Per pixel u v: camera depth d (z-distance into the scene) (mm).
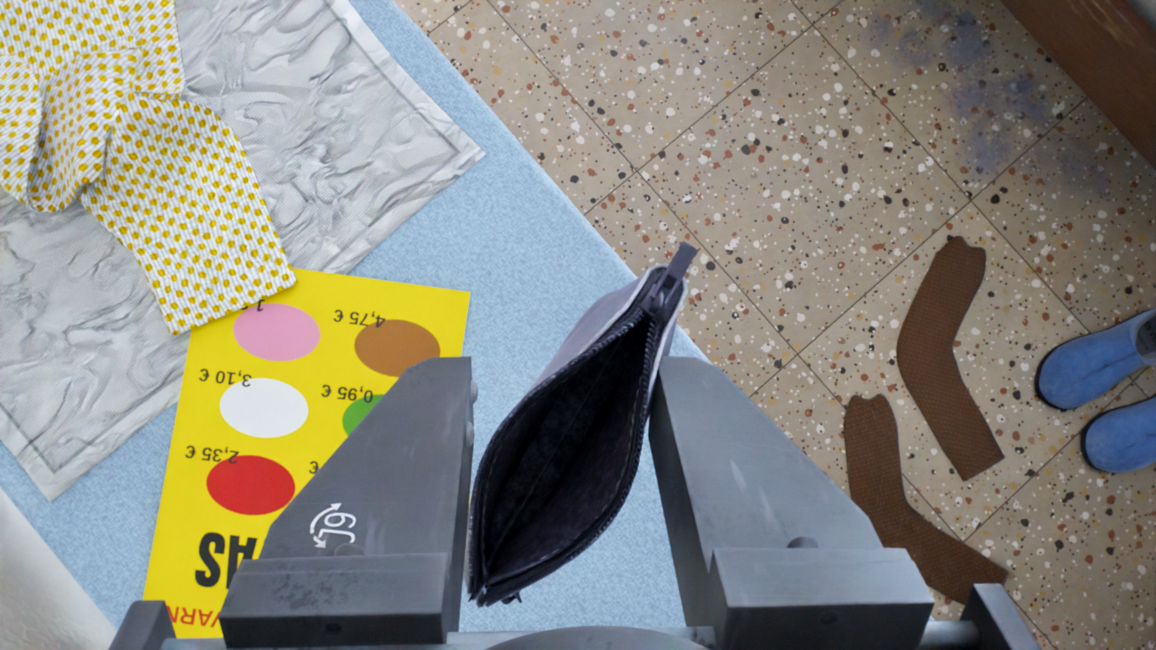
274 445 460
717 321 1375
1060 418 1387
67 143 451
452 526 157
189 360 462
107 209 465
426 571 139
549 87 1403
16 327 460
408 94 485
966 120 1435
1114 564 1366
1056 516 1370
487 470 209
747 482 170
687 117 1410
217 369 462
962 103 1437
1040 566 1359
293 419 462
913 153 1424
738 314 1378
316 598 133
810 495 168
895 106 1431
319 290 470
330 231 474
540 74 1405
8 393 456
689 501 166
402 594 134
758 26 1434
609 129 1401
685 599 170
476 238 479
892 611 137
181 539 452
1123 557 1368
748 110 1417
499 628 457
